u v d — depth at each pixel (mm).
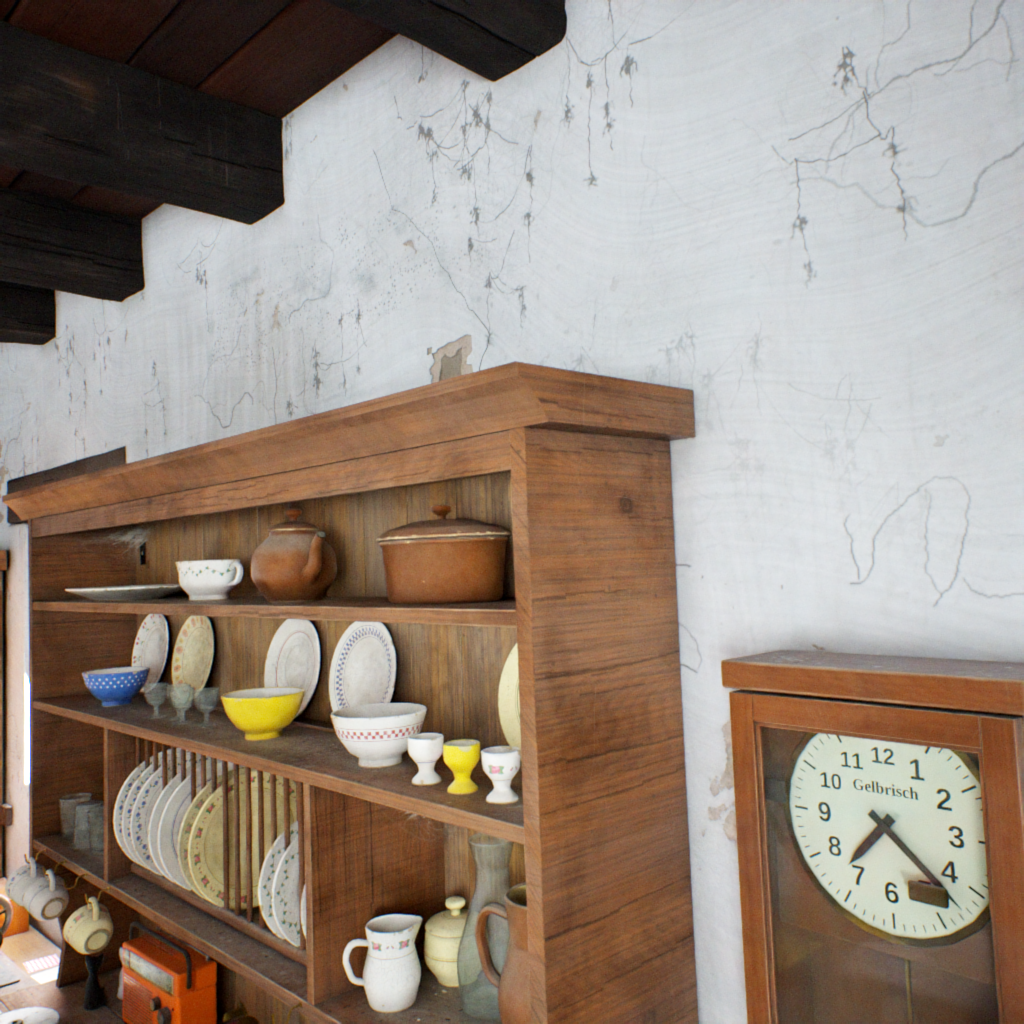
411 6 1273
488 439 1064
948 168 958
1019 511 901
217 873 1666
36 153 1672
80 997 2209
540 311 1380
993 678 802
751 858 971
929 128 973
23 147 1649
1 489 3407
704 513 1163
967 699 815
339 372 1773
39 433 3102
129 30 1622
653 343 1226
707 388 1163
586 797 1049
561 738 1028
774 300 1098
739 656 1123
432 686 1529
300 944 1455
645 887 1107
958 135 952
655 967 1110
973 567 930
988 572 920
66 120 1646
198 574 1798
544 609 1022
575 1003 1016
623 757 1096
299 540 1553
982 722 807
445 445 1121
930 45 975
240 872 1620
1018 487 901
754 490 1110
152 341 2427
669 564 1179
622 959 1072
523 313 1407
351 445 1243
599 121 1303
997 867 798
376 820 1418
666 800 1144
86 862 2039
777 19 1105
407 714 1329
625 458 1133
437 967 1357
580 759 1046
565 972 1009
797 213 1081
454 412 1071
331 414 1220
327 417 1227
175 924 1661
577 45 1336
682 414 1151
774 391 1094
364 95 1721
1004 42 923
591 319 1306
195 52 1698
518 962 1148
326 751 1476
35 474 3120
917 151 981
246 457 1434
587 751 1055
